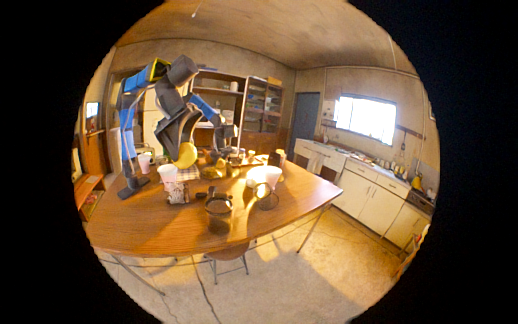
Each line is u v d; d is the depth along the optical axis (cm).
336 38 89.7
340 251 87.0
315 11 52.8
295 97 287.6
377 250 71.9
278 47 167.4
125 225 20.8
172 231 27.9
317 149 184.0
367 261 64.0
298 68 245.2
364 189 120.0
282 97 228.2
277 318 33.2
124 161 30.5
